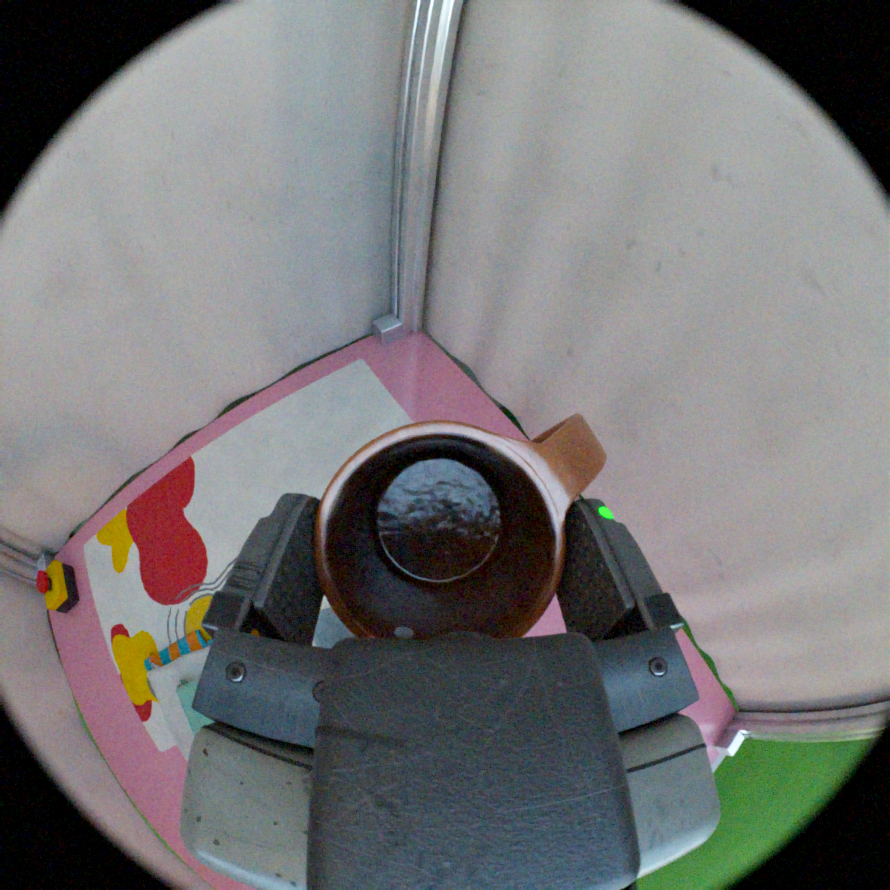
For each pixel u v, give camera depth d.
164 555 0.333
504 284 0.361
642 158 0.146
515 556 0.146
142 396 0.310
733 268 0.149
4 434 0.112
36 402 0.155
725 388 0.208
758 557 0.231
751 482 0.218
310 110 0.178
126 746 0.163
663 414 0.279
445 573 0.180
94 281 0.153
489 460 0.131
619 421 0.337
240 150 0.175
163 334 0.279
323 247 0.354
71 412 0.214
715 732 0.281
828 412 0.124
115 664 0.231
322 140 0.221
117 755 0.142
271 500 0.397
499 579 0.147
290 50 0.092
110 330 0.211
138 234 0.167
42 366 0.141
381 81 0.183
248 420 0.446
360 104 0.202
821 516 0.152
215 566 0.345
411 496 0.181
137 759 0.160
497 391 0.496
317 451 0.438
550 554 0.100
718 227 0.139
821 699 0.131
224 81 0.088
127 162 0.091
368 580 0.134
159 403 0.342
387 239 0.416
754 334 0.161
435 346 0.552
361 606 0.106
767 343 0.155
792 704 0.184
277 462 0.423
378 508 0.180
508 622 0.103
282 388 0.480
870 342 0.067
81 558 0.285
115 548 0.314
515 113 0.189
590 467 0.106
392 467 0.169
